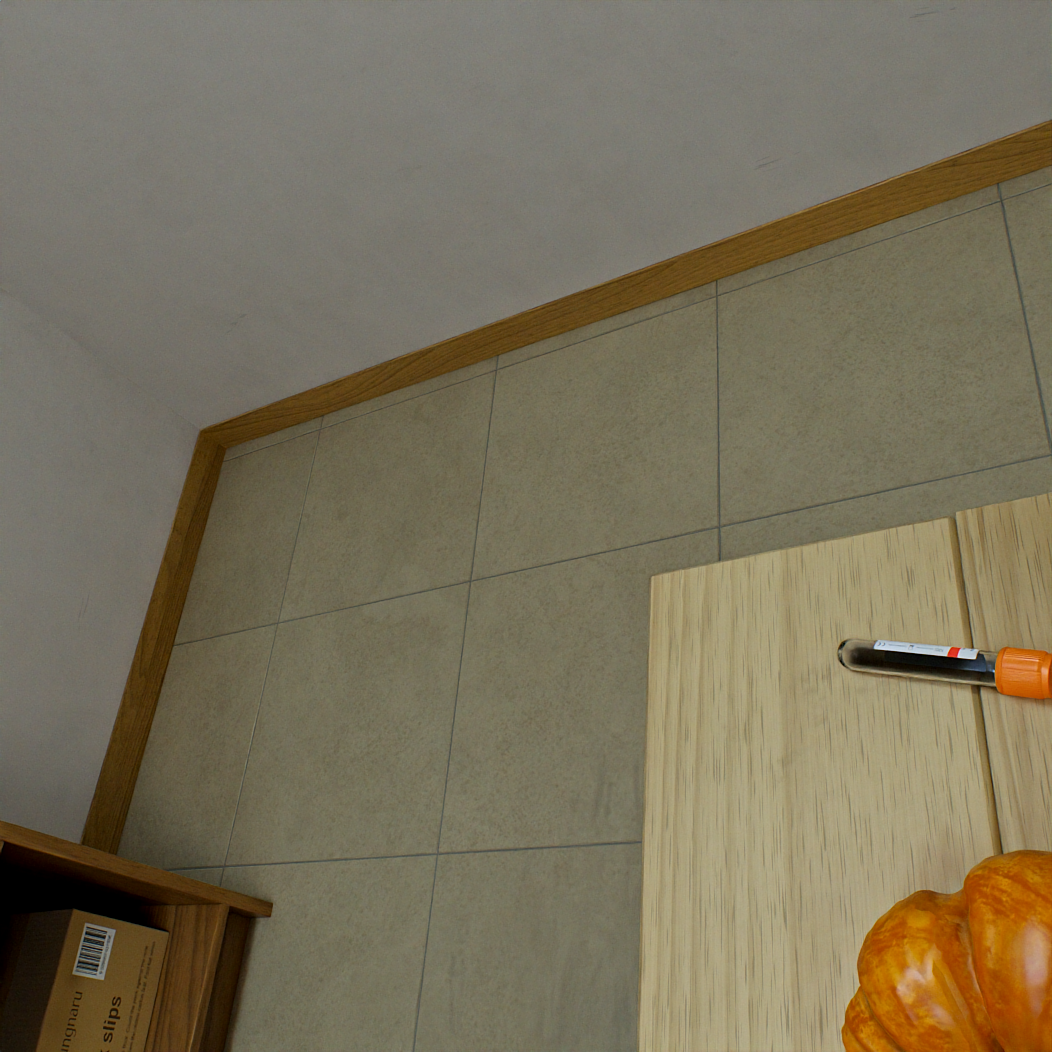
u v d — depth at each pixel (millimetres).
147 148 1661
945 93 1452
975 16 1352
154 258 1877
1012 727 380
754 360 1663
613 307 1871
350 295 1916
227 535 2226
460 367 2057
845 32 1387
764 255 1732
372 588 1899
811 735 419
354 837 1648
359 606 1895
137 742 2024
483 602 1735
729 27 1395
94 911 1734
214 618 2114
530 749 1546
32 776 1835
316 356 2079
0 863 1464
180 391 2222
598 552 1653
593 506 1703
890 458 1448
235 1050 1579
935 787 384
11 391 1957
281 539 2116
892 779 394
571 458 1781
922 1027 312
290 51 1486
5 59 1540
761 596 461
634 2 1377
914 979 316
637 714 1475
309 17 1438
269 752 1844
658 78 1471
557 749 1520
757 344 1675
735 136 1543
